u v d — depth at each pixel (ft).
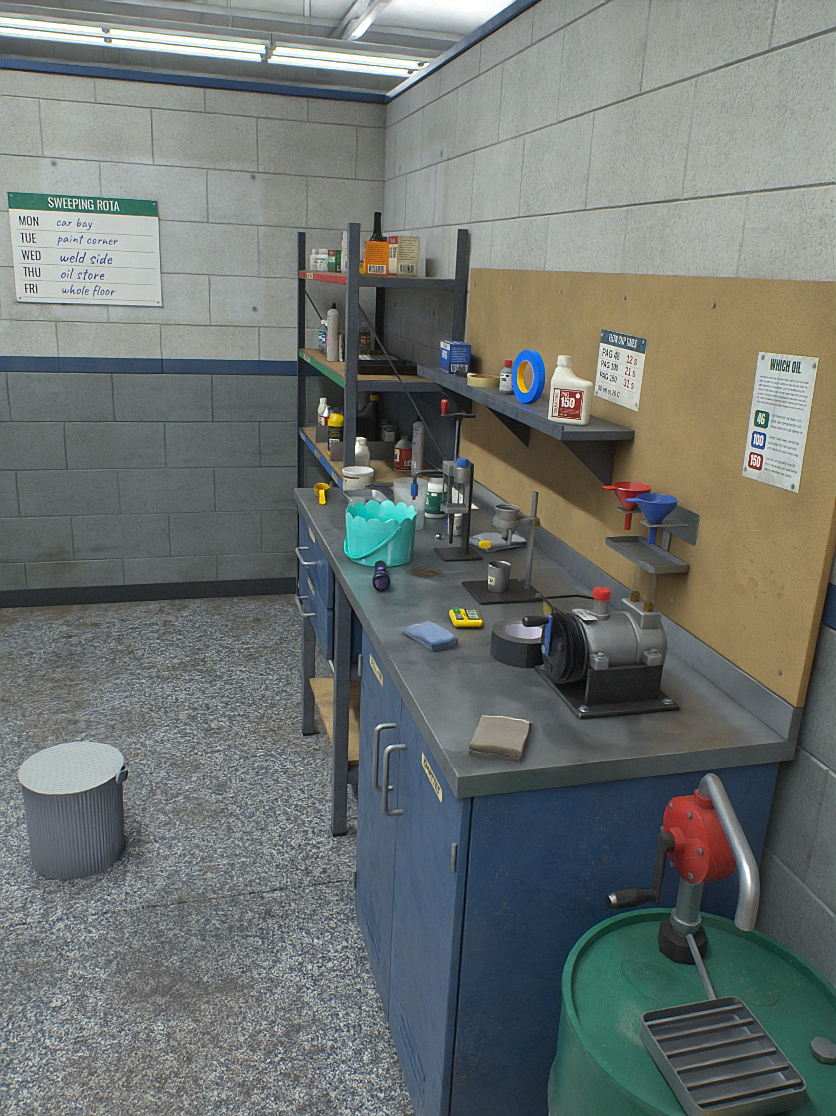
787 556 4.779
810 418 4.566
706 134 5.504
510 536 6.611
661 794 4.755
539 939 4.846
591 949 4.237
